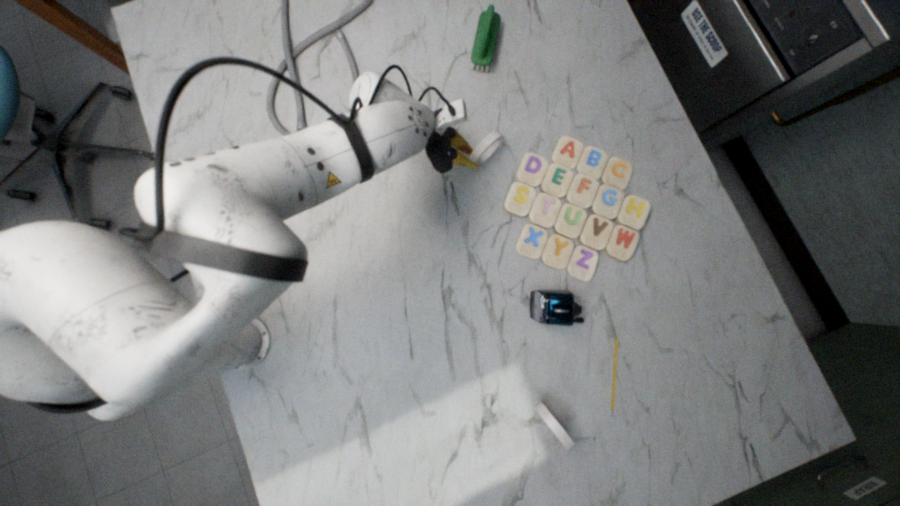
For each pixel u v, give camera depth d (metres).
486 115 0.788
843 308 1.325
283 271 0.267
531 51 0.809
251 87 0.799
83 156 1.462
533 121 0.786
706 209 0.758
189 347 0.246
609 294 0.734
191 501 1.333
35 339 0.259
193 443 1.361
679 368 0.714
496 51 0.809
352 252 0.747
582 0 0.826
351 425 0.701
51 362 0.269
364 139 0.359
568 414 0.703
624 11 0.822
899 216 1.057
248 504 1.332
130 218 1.481
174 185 0.243
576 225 0.734
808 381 0.710
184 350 0.244
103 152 1.396
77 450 1.359
